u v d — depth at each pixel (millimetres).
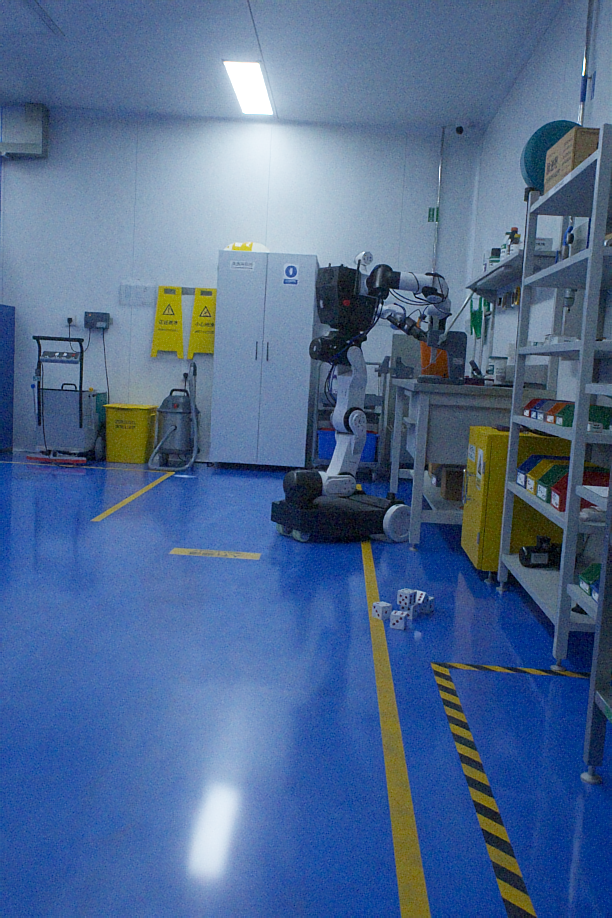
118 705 2181
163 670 2442
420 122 6948
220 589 3337
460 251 7161
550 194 3063
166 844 1572
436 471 5262
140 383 7395
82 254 7300
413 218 7149
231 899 1422
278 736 2053
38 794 1722
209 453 7433
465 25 4962
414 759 1973
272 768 1889
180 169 7190
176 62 5862
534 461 3454
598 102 3701
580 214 3366
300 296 6813
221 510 5089
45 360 6632
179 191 7210
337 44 5367
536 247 4106
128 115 7153
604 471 3078
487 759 1994
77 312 7354
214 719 2129
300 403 6902
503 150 6000
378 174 7124
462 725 2175
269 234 7215
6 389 7255
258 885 1464
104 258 7296
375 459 6948
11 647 2558
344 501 4628
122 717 2110
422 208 7138
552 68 4627
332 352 4337
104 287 7322
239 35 5311
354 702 2288
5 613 2882
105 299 7332
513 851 1614
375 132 7090
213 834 1614
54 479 5934
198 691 2302
